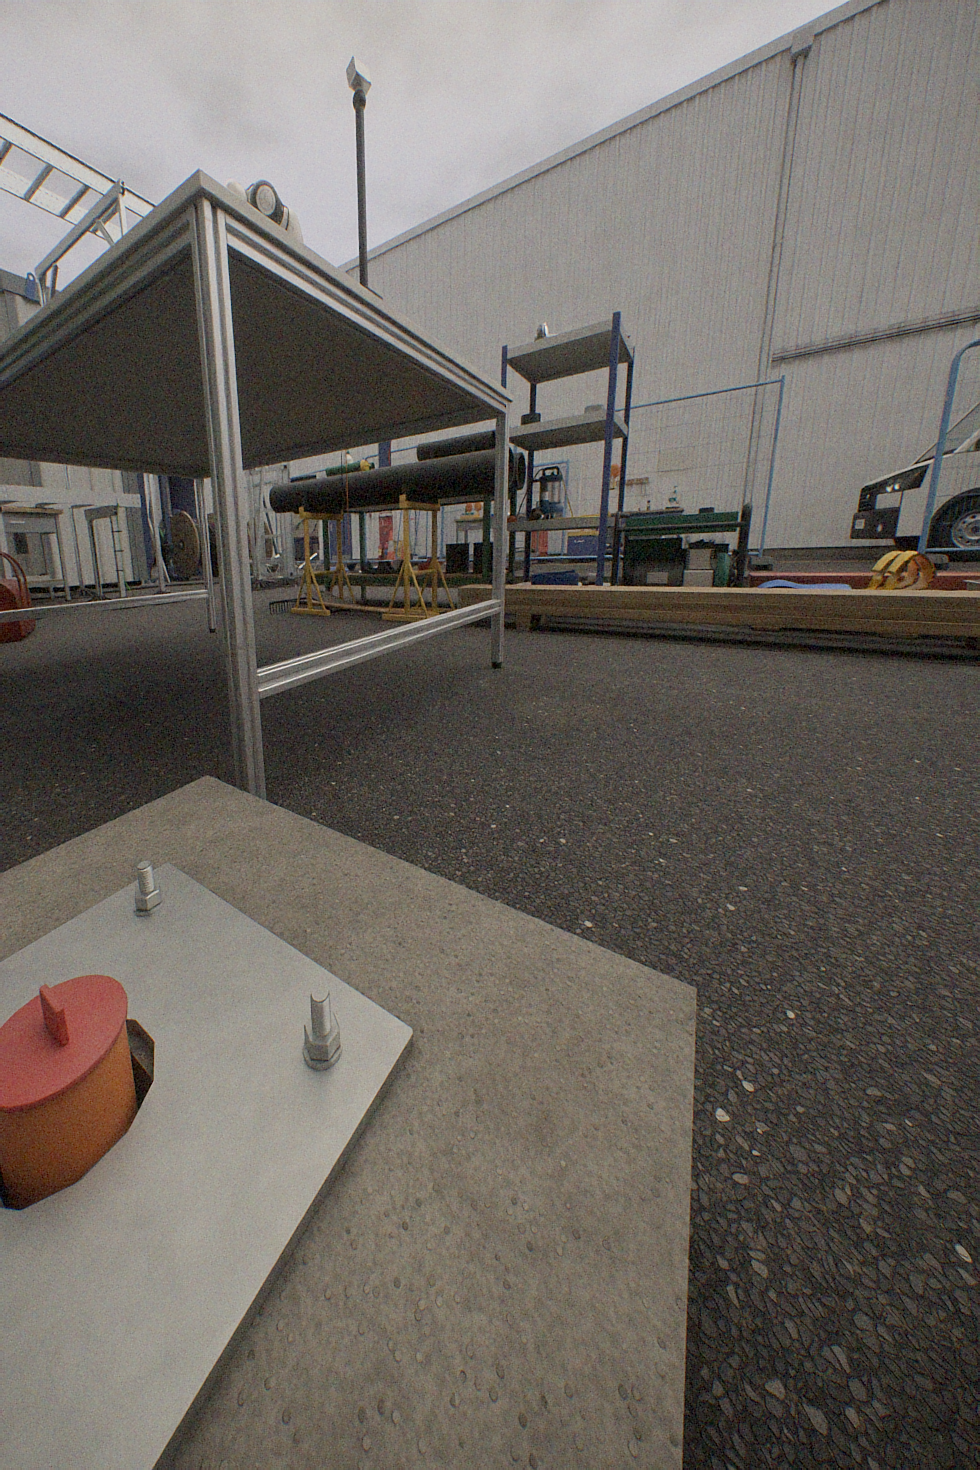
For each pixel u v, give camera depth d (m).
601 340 2.717
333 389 1.415
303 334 1.049
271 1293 0.188
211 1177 0.217
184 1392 0.161
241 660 0.754
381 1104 0.251
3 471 6.944
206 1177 0.217
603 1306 0.182
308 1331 0.179
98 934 0.360
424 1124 0.242
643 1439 0.155
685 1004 0.298
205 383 0.690
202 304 0.669
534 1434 0.156
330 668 0.940
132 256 0.746
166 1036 0.281
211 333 0.665
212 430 0.700
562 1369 0.168
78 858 0.469
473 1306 0.183
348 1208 0.212
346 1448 0.155
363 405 1.583
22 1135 0.217
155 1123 0.238
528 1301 0.184
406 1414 0.161
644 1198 0.211
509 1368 0.169
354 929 0.368
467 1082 0.260
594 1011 0.296
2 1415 0.158
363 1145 0.234
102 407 1.497
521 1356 0.172
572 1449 0.154
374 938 0.358
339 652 0.959
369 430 1.919
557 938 0.352
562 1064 0.267
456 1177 0.221
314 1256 0.198
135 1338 0.173
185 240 0.666
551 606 2.401
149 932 0.360
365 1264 0.195
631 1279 0.188
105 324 0.881
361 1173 0.224
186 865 0.452
